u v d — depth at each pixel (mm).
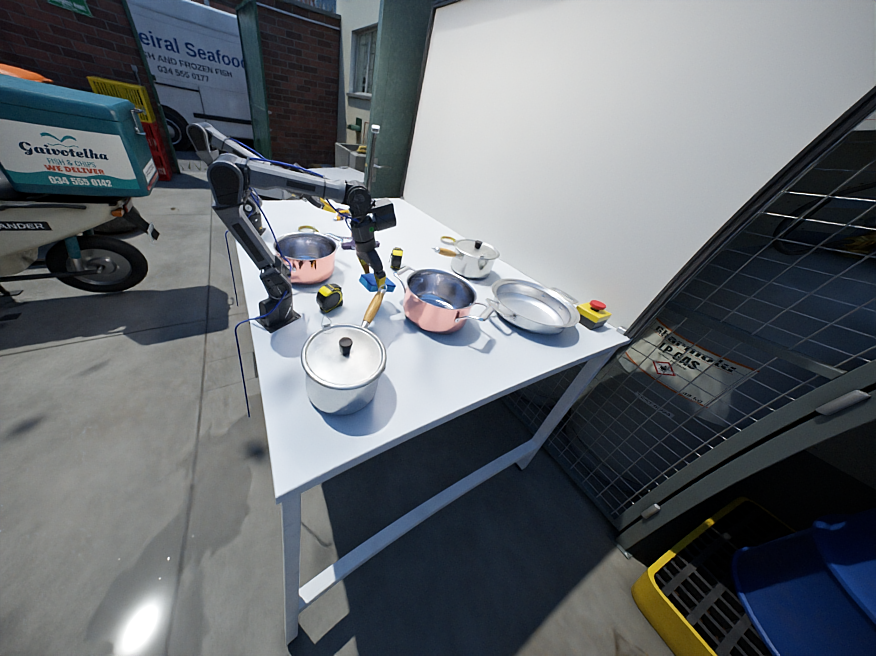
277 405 594
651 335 1170
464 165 1463
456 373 724
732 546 1193
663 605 1042
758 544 1232
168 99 5405
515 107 1189
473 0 1320
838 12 669
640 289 919
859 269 891
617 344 916
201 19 5109
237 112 5868
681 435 1159
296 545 624
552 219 1111
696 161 800
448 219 1621
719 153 771
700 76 788
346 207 1710
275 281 708
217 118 5783
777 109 712
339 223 1480
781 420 855
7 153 1428
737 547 1218
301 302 887
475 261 1092
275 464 506
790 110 702
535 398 1701
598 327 972
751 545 1224
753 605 1055
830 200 929
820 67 680
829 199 859
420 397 651
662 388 1145
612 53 920
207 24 5159
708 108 780
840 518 1002
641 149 879
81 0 3578
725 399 1050
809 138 689
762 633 1026
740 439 915
